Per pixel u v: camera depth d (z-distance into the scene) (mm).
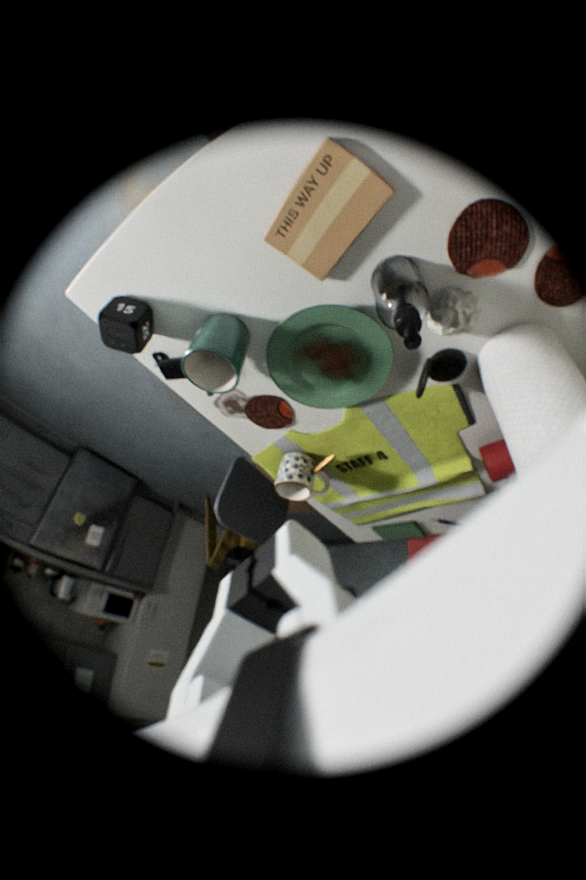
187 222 315
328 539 3416
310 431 622
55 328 1285
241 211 304
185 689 60
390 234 310
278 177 273
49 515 1817
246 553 2990
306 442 652
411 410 539
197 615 3327
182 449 2089
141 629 2266
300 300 390
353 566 3098
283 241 317
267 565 76
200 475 2393
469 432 576
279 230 308
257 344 455
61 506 1902
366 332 403
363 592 2889
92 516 2081
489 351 400
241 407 579
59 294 1132
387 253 328
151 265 361
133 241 334
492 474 530
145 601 2373
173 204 298
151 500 2673
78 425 1963
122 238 330
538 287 324
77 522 1973
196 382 411
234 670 69
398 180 263
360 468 721
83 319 1242
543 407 301
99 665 2002
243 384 528
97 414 1837
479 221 278
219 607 79
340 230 302
